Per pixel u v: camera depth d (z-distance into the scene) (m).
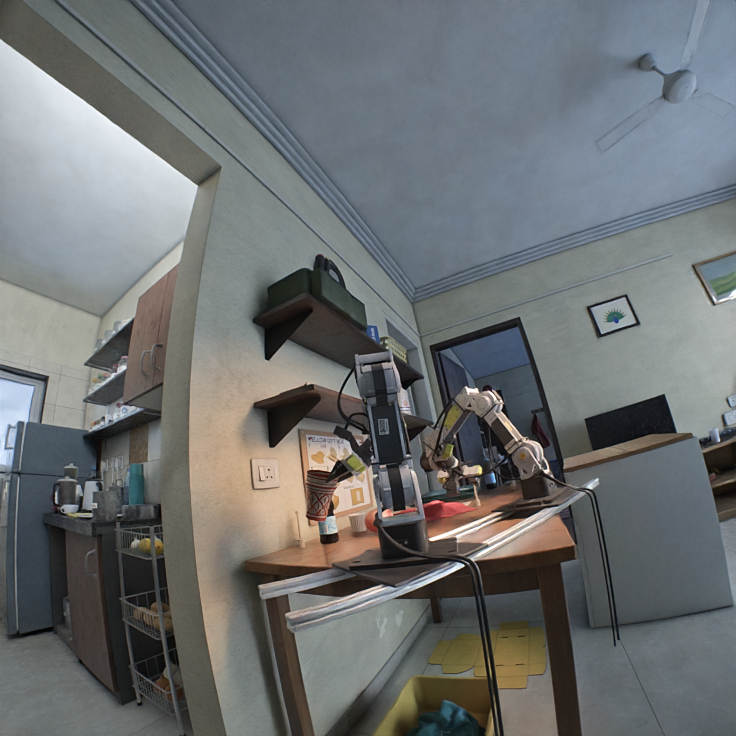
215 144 1.052
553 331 2.692
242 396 0.902
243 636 0.601
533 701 0.698
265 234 1.243
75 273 2.050
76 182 1.379
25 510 1.329
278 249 1.308
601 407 2.341
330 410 1.102
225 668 0.520
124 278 2.293
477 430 3.657
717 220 2.103
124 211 1.704
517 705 0.702
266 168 1.385
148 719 0.684
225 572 0.642
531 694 0.735
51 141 1.098
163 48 0.830
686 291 2.171
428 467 1.042
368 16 1.009
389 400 0.594
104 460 1.879
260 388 0.985
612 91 1.346
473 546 0.482
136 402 1.238
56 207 1.467
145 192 1.631
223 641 0.551
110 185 1.493
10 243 1.538
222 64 1.073
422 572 0.400
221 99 1.146
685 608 0.811
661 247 2.352
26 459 1.436
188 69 0.958
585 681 0.707
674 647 0.673
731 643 0.557
